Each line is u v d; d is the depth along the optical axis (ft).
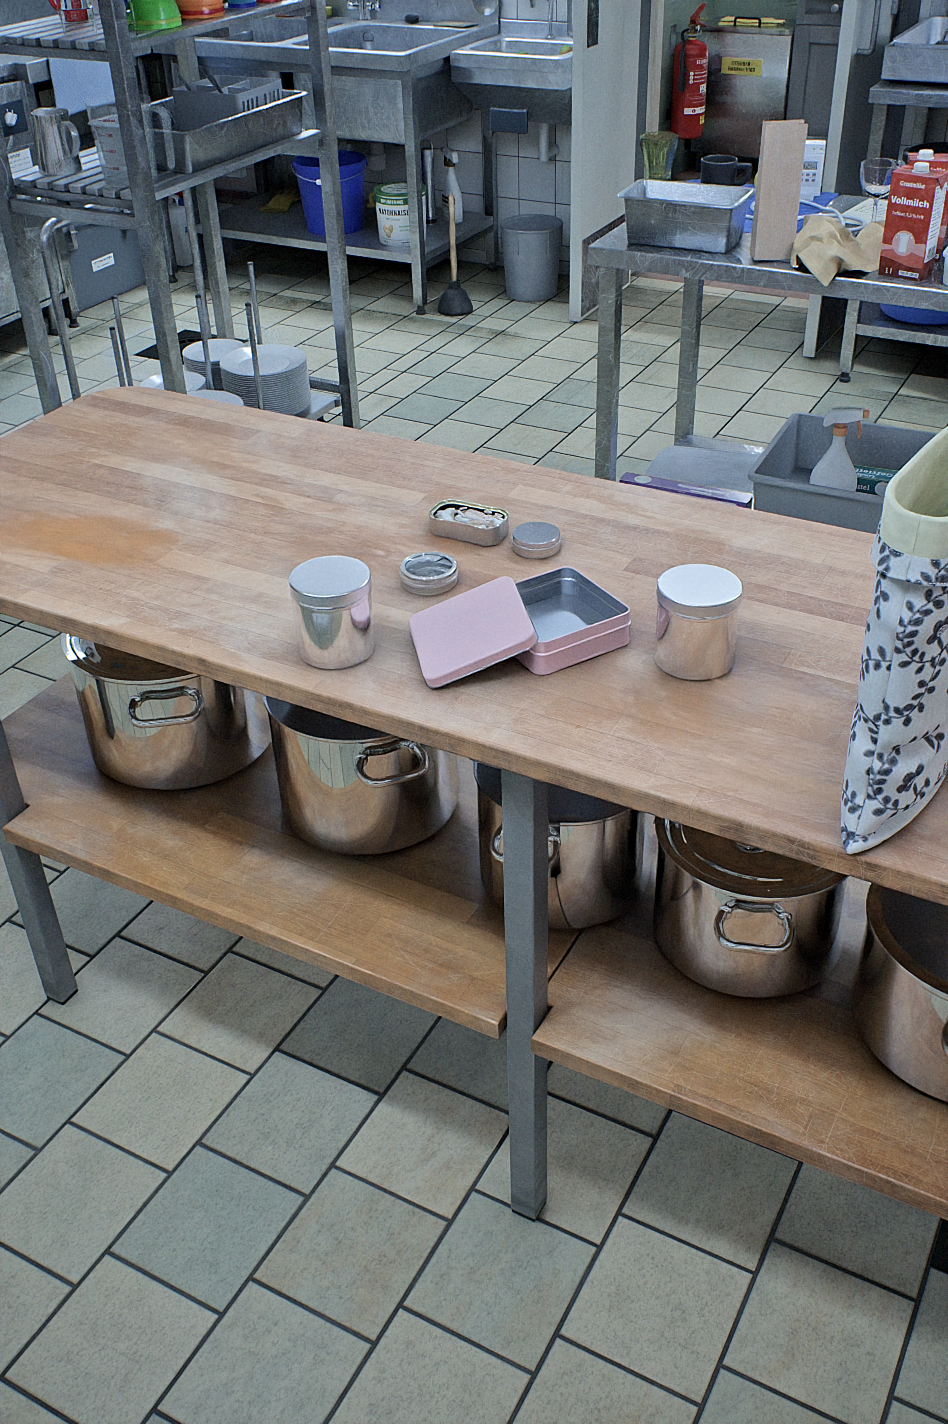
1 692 10.019
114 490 6.321
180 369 10.981
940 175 8.143
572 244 15.731
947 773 4.396
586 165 15.287
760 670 4.922
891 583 3.679
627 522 5.907
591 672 4.943
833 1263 6.048
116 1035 7.256
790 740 4.568
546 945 5.337
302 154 12.179
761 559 5.601
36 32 10.223
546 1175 6.206
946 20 13.814
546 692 4.845
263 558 5.732
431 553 5.550
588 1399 5.571
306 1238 6.220
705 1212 6.271
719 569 4.884
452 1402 5.577
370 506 6.107
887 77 12.830
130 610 5.407
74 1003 7.455
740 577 5.484
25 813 6.705
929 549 3.558
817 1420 5.474
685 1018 5.492
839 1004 5.530
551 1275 6.032
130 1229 6.285
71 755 7.092
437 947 5.862
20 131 15.022
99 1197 6.431
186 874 6.298
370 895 6.145
